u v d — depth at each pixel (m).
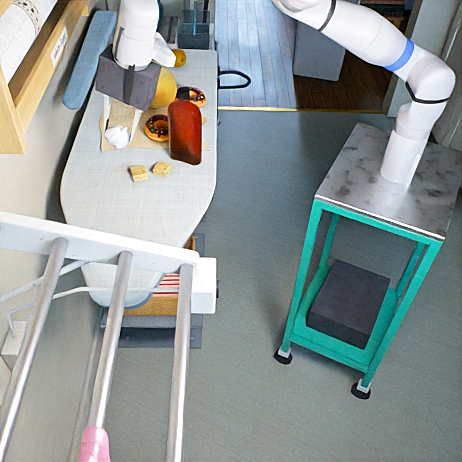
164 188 1.288
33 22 0.904
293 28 4.133
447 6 2.711
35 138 1.236
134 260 0.828
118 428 1.754
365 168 1.393
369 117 3.217
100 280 1.070
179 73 1.713
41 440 1.319
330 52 3.386
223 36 3.986
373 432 1.772
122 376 1.893
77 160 1.358
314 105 3.298
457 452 1.732
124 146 1.098
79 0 1.114
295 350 1.996
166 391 1.857
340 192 1.317
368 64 3.728
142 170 1.304
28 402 1.219
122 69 0.941
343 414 1.815
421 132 1.232
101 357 0.674
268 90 3.416
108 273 1.084
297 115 3.207
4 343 1.063
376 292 1.808
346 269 1.880
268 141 2.996
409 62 1.162
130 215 1.214
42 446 1.327
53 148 1.376
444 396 1.877
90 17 1.757
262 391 1.868
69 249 0.807
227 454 1.703
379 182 1.351
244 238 2.423
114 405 1.812
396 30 1.062
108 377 0.655
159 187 1.290
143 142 1.424
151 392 1.852
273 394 1.861
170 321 1.703
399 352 2.004
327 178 1.357
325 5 1.018
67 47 1.490
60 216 1.450
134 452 1.698
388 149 1.318
